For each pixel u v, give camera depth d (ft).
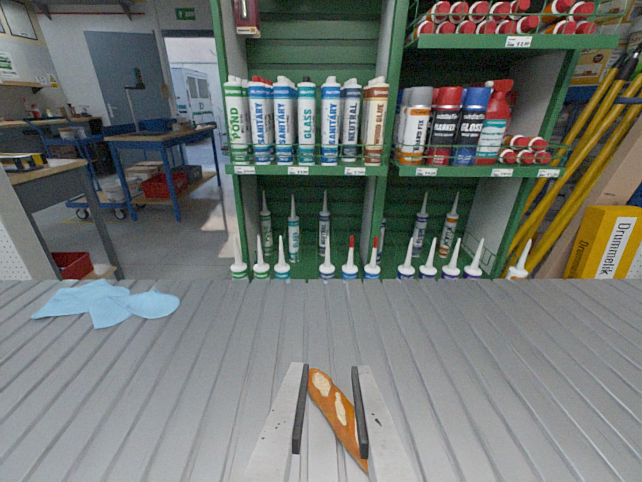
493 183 3.710
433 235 4.455
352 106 2.684
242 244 3.524
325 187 4.134
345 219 4.306
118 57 14.270
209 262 7.324
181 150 12.971
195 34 14.367
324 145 2.576
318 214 4.349
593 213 3.283
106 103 15.010
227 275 6.786
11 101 12.969
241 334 1.677
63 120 13.214
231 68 2.840
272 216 4.378
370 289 2.086
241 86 2.473
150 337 1.651
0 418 1.229
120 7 13.924
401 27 2.502
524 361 1.518
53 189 4.405
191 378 1.453
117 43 14.023
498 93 2.547
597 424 1.220
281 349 1.626
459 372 1.451
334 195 4.186
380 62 3.205
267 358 1.522
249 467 0.199
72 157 15.097
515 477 1.046
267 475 0.193
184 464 1.077
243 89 2.655
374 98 2.450
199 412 1.257
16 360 1.500
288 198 4.241
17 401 1.300
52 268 4.290
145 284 2.125
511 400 1.316
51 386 1.366
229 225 9.497
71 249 7.912
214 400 1.308
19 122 11.730
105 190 9.281
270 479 0.191
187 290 2.095
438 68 3.452
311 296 2.007
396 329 1.721
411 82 3.507
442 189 4.116
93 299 1.947
